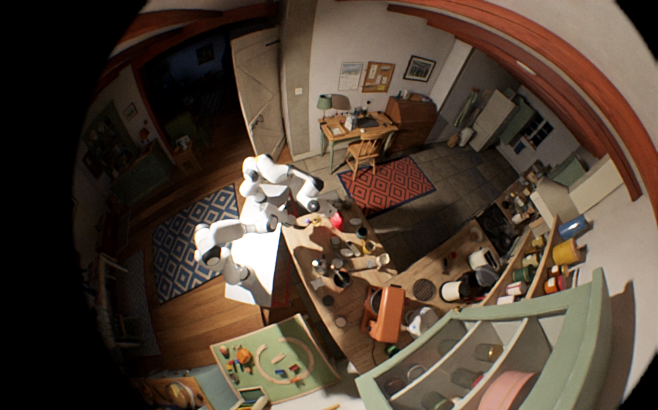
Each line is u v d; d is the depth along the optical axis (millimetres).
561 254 578
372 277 1196
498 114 3340
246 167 879
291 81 1529
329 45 1372
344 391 775
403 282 1231
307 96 1827
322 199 913
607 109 152
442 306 1194
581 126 755
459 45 1902
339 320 929
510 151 4680
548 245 678
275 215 916
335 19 1104
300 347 1040
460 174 3577
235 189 2088
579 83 205
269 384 751
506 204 2051
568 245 550
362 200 2581
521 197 2284
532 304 342
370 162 2798
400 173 3069
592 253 475
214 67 3158
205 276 1376
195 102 2381
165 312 805
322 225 1296
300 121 2091
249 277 992
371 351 916
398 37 1607
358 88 2126
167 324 735
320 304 1007
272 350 945
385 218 2533
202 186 1905
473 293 1306
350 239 1301
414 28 1533
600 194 643
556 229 776
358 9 1082
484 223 1767
